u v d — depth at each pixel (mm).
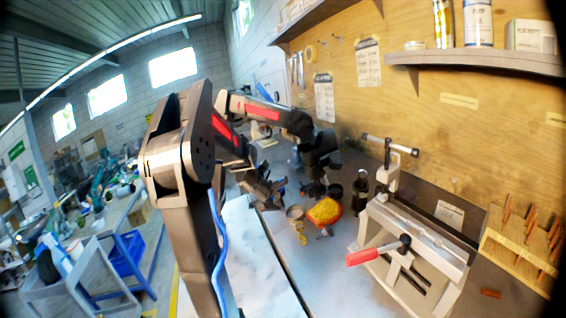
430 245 215
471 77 289
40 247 387
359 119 855
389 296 275
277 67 1680
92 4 1389
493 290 140
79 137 3348
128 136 4181
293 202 665
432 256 205
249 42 2479
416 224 266
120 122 3974
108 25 2116
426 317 195
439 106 427
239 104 442
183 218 162
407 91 544
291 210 619
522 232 124
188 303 370
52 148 2823
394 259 269
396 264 264
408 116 568
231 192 2752
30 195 925
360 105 822
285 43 1335
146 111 4291
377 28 585
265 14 1668
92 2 1357
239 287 407
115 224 915
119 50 3232
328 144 449
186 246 167
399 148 273
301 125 433
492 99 237
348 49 787
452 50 250
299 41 1194
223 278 202
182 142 154
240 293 391
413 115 544
